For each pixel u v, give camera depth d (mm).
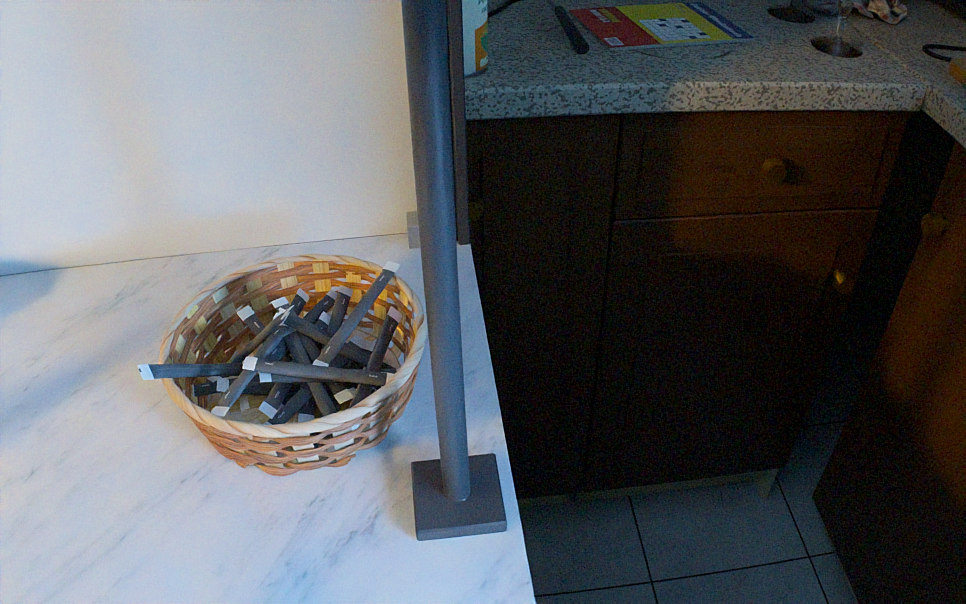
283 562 469
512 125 865
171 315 657
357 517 497
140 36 582
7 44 561
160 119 633
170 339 538
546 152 893
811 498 1461
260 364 520
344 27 609
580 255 997
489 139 874
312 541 482
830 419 1623
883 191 982
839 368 1746
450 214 354
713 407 1224
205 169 672
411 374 523
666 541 1396
